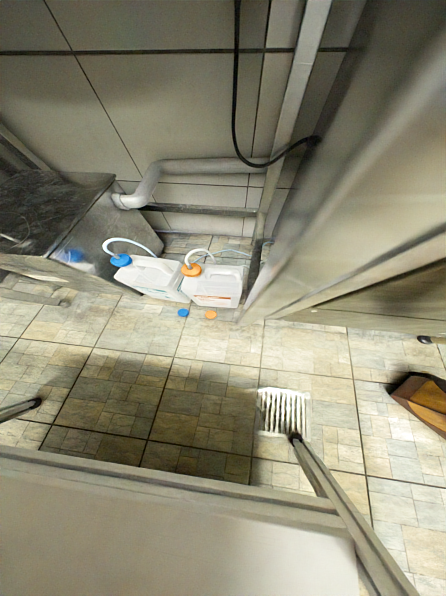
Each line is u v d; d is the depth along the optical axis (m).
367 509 0.371
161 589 0.195
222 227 0.705
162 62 0.284
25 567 0.204
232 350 0.531
